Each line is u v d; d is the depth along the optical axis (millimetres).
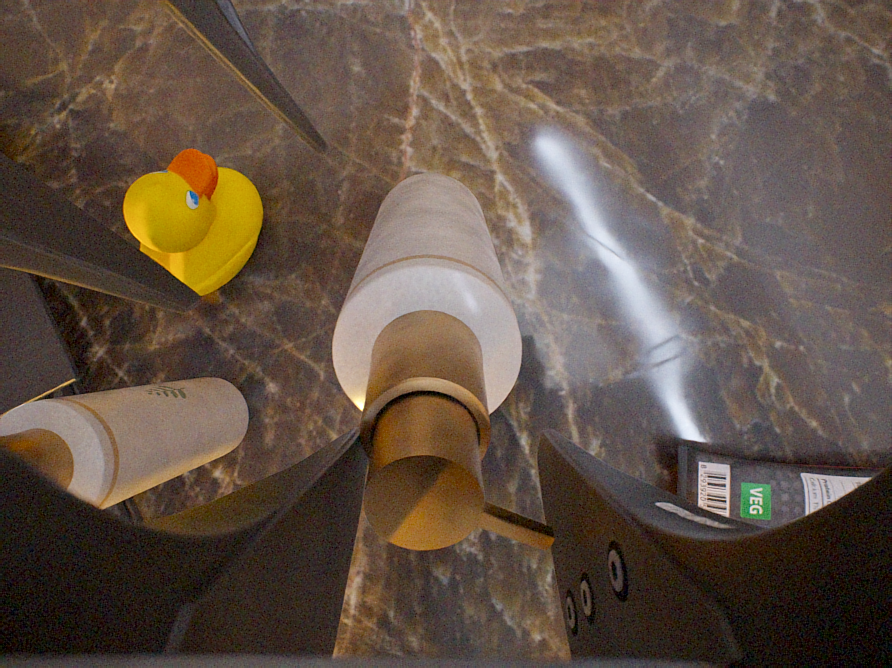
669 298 369
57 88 407
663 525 74
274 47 391
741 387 365
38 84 409
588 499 100
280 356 395
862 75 355
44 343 384
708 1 363
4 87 411
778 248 362
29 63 409
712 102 364
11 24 410
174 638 55
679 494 346
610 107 370
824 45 357
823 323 360
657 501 87
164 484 405
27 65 409
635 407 372
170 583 55
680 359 369
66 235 133
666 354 369
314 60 389
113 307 407
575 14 371
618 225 371
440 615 387
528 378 379
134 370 406
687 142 366
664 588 68
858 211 357
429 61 381
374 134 386
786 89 359
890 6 353
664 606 69
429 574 388
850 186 357
